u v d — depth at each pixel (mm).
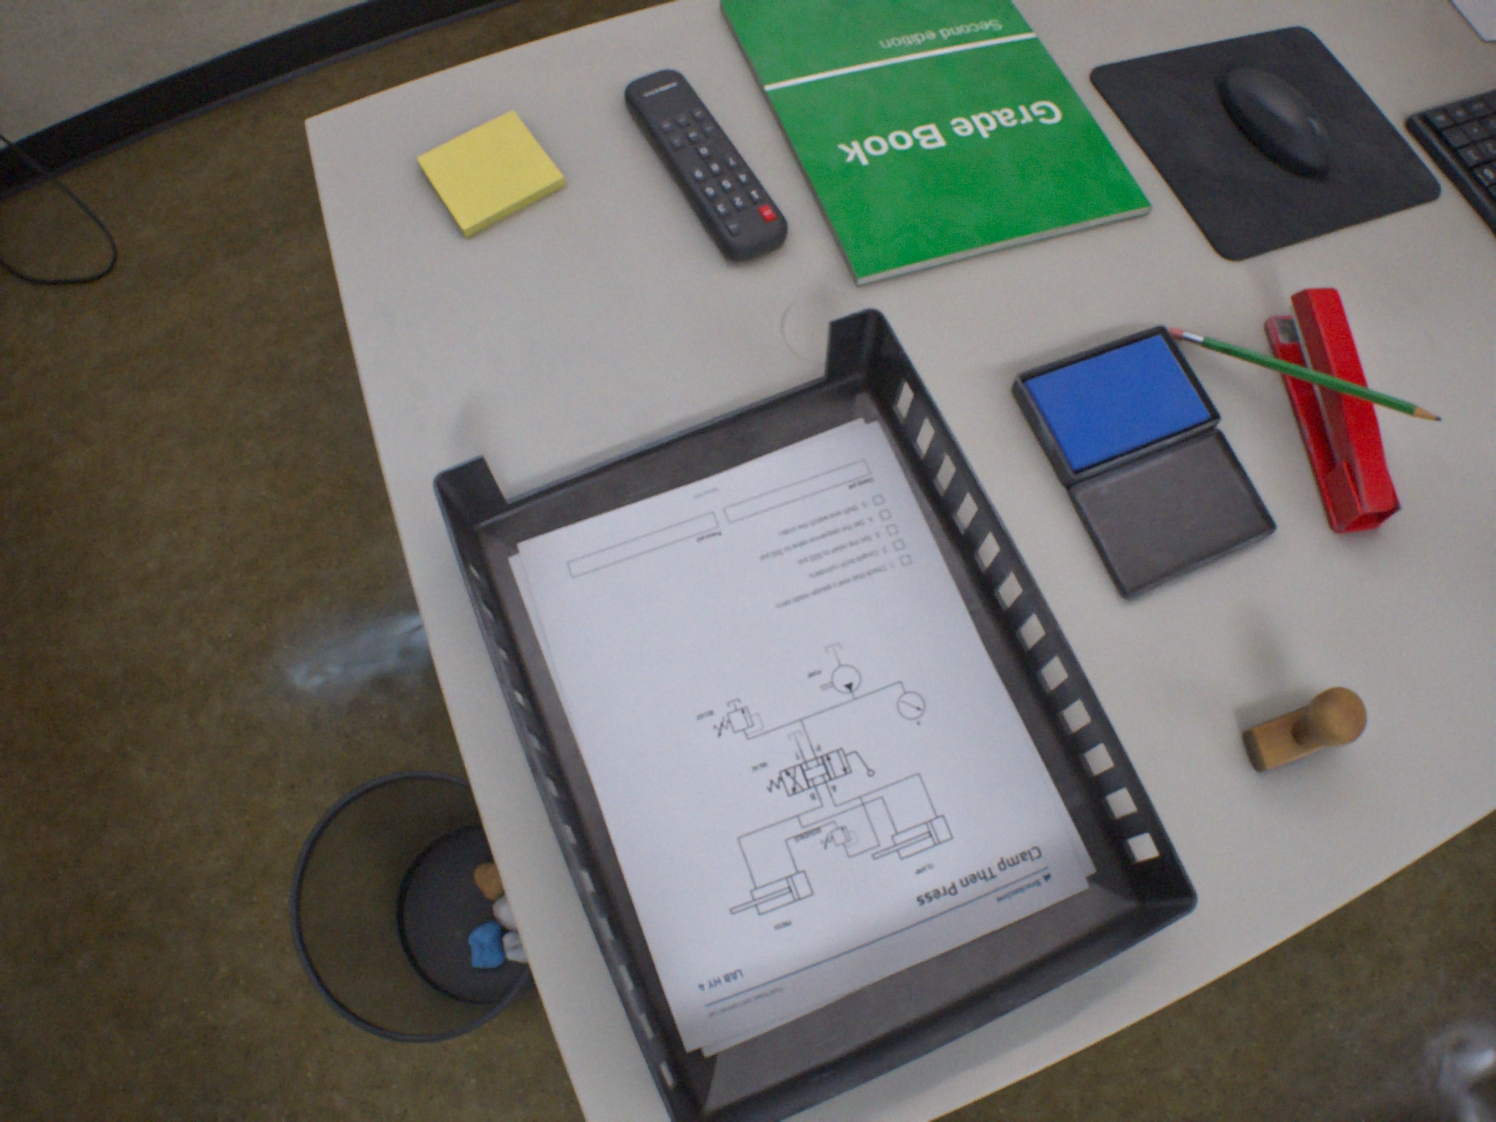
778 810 508
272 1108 1095
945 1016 455
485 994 1149
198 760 1257
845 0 719
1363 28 735
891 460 578
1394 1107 1071
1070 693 488
